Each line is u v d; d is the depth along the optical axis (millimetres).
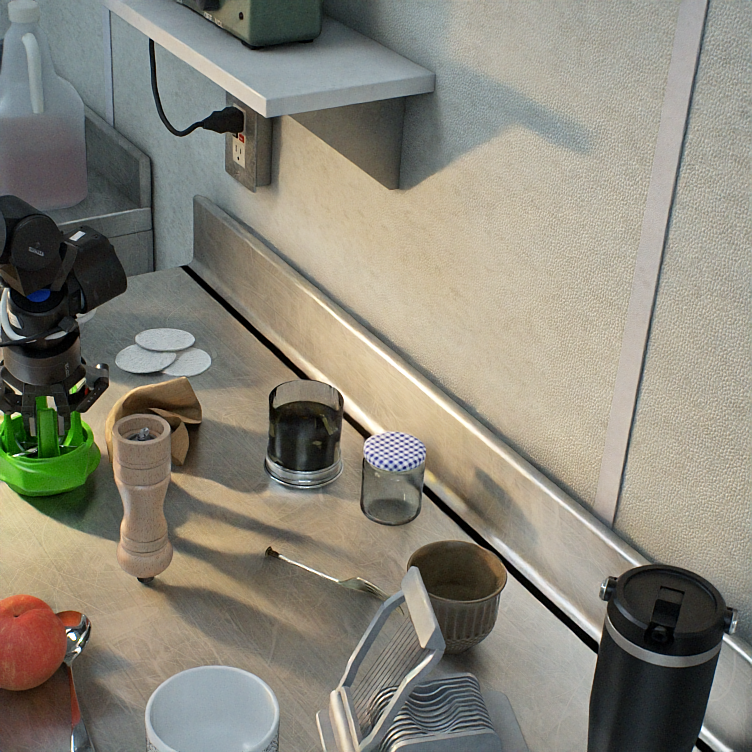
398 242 1602
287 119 1759
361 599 1410
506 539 1493
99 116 2304
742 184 1133
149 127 2137
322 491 1565
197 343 1832
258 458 1613
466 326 1522
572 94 1285
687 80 1154
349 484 1580
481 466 1502
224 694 1216
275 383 1758
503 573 1326
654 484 1314
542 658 1351
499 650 1357
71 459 1509
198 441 1636
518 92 1352
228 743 1222
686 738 1135
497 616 1400
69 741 1223
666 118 1185
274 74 1428
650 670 1093
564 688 1317
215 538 1481
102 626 1352
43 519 1491
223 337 1850
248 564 1447
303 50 1500
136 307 1906
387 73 1452
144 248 2219
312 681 1305
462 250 1495
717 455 1231
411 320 1617
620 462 1345
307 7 1487
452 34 1421
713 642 1090
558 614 1408
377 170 1546
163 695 1183
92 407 1685
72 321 1328
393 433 1516
